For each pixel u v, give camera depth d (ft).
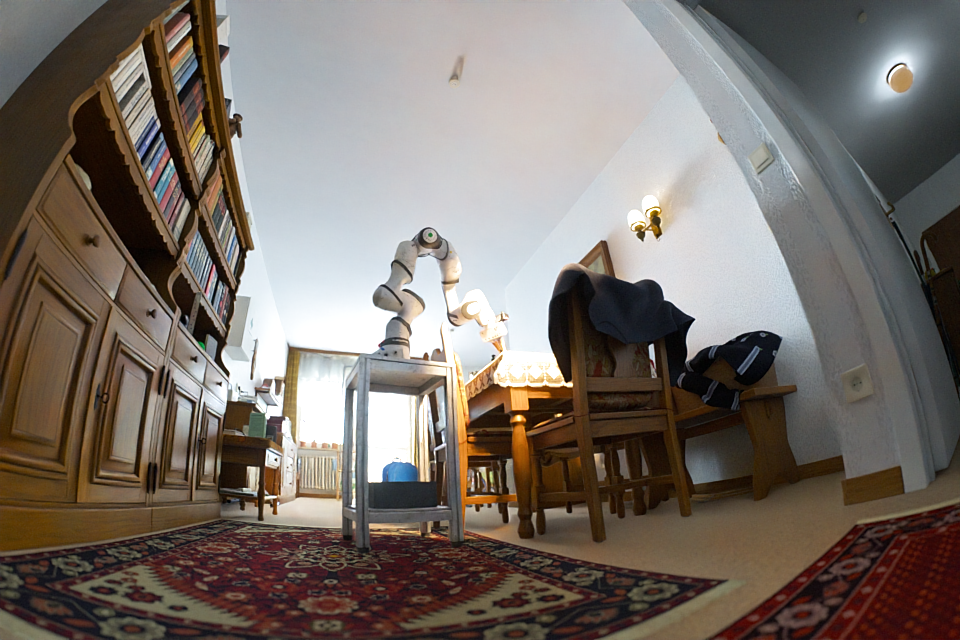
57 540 1.379
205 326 6.339
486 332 6.396
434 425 6.899
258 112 7.594
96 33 1.957
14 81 1.392
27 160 1.369
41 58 1.615
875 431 2.013
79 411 1.977
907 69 5.216
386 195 10.783
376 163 9.627
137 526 2.592
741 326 5.846
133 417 2.829
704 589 1.528
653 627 1.240
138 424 2.922
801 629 0.780
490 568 2.882
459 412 5.678
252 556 2.815
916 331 2.065
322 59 6.715
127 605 1.040
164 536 2.809
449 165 9.929
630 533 3.799
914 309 2.363
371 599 1.988
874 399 2.075
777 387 4.395
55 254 1.660
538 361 5.347
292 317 17.612
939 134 6.942
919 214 9.614
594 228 10.512
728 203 6.235
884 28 4.733
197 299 4.920
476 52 6.991
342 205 10.973
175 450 3.805
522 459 4.915
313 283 14.909
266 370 15.171
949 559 0.581
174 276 4.165
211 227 5.338
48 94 1.576
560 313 4.924
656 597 1.606
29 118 1.449
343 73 7.109
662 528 3.698
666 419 4.722
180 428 4.012
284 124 8.058
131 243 3.878
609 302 4.784
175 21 2.782
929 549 0.748
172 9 2.475
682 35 4.307
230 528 4.276
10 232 1.200
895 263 2.615
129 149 2.633
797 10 5.223
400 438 22.323
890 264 2.399
